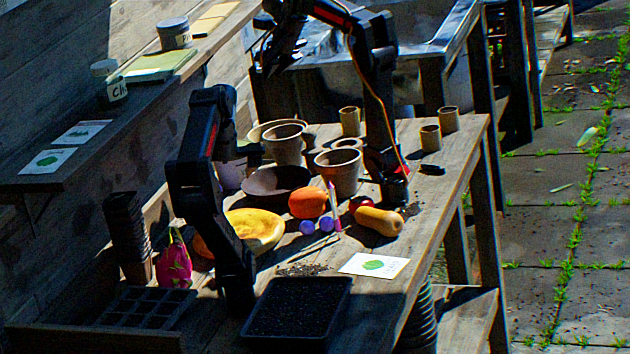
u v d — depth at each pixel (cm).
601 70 485.9
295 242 243.2
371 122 239.8
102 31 250.3
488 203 284.8
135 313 222.6
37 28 227.6
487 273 294.4
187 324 222.7
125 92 231.4
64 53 236.4
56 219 233.0
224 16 274.6
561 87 482.5
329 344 199.2
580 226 369.8
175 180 196.5
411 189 251.3
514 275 352.3
